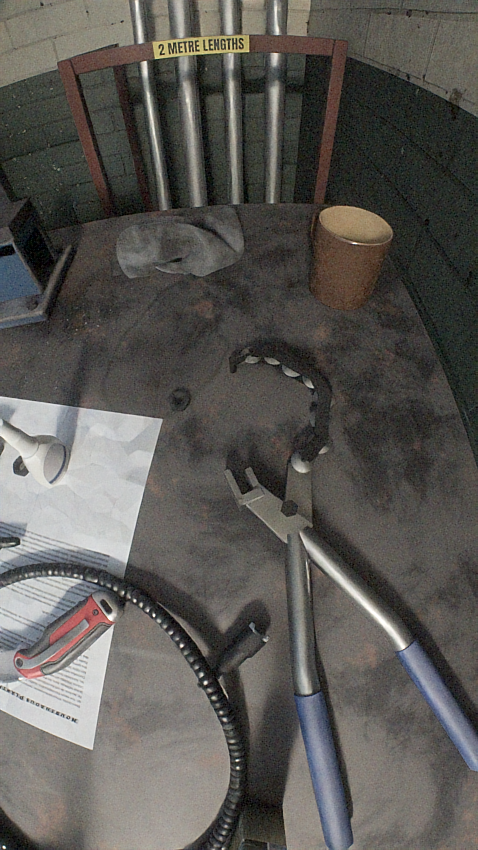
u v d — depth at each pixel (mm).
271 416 302
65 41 478
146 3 435
